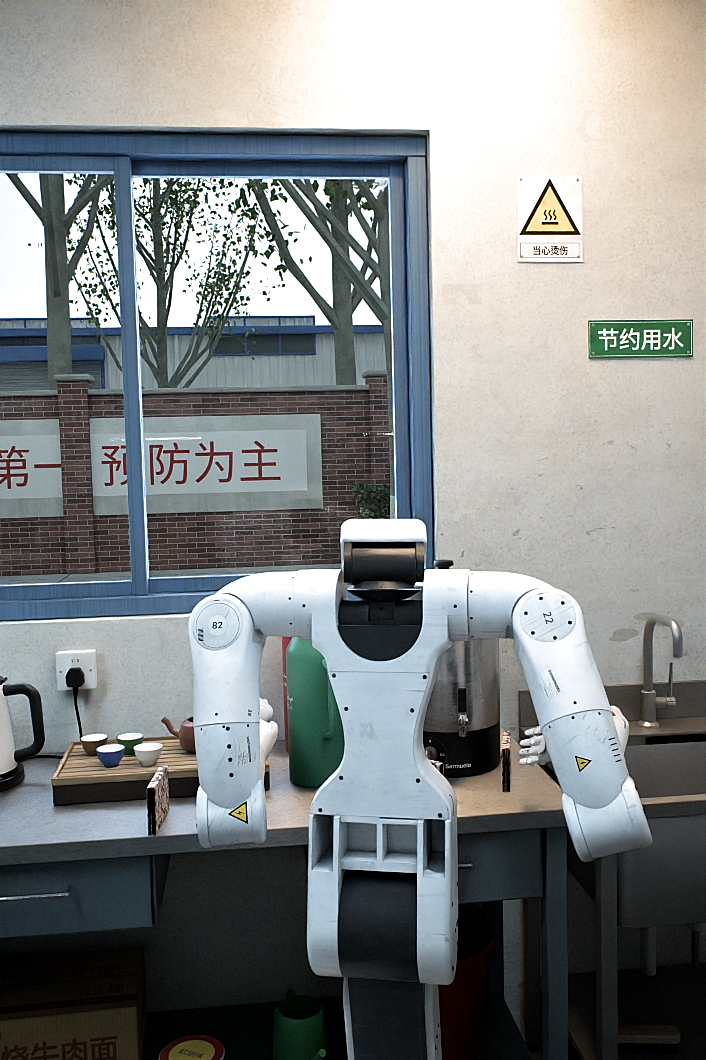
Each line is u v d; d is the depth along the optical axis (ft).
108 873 5.735
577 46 7.447
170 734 7.475
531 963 7.776
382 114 7.320
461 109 7.383
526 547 7.683
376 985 4.565
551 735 4.084
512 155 7.451
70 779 6.213
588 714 4.034
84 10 7.032
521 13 7.382
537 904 7.746
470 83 7.377
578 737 4.005
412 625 4.536
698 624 7.889
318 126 7.274
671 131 7.575
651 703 7.612
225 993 7.669
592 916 7.967
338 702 4.519
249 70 7.190
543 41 7.415
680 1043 6.937
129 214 7.316
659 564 7.816
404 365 7.733
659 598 7.836
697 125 7.595
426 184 7.514
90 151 7.215
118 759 6.455
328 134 7.425
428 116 7.359
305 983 7.736
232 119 7.201
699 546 7.843
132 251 7.338
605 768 3.968
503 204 7.470
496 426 7.587
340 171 7.573
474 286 7.490
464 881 5.984
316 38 7.227
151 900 5.788
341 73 7.265
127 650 7.393
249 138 7.336
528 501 7.659
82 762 6.593
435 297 7.463
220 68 7.166
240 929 7.646
